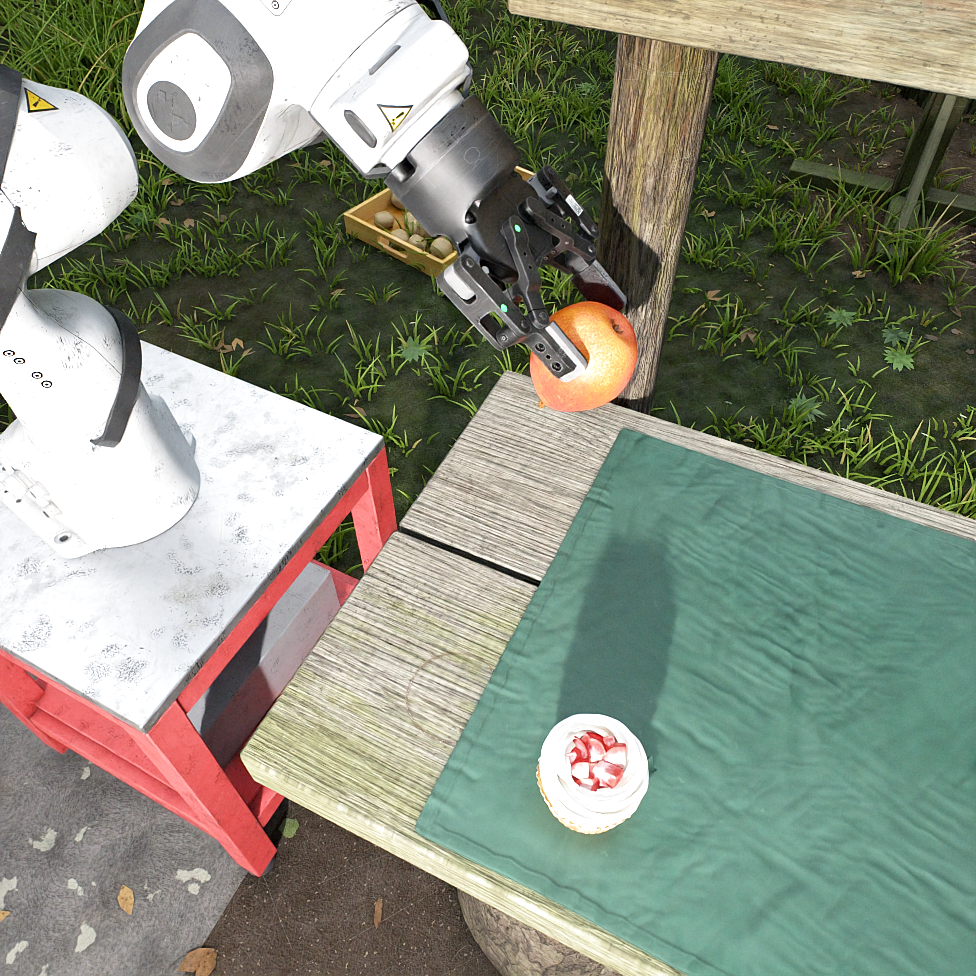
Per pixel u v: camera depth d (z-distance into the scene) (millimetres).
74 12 2513
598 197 2143
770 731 539
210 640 752
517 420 726
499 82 2487
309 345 1764
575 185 2181
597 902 474
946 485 1504
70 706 1071
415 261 1929
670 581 614
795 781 517
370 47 439
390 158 480
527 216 511
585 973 815
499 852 492
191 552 816
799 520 652
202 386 971
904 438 1490
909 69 450
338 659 576
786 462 693
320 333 1789
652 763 521
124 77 477
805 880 480
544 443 708
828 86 2544
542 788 488
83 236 643
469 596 609
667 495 668
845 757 527
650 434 714
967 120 2399
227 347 1761
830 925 465
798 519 652
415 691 560
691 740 535
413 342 1771
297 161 2188
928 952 456
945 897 474
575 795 470
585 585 612
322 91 454
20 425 794
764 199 2128
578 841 494
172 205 2126
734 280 1908
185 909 1051
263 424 930
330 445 909
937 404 1642
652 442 707
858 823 501
